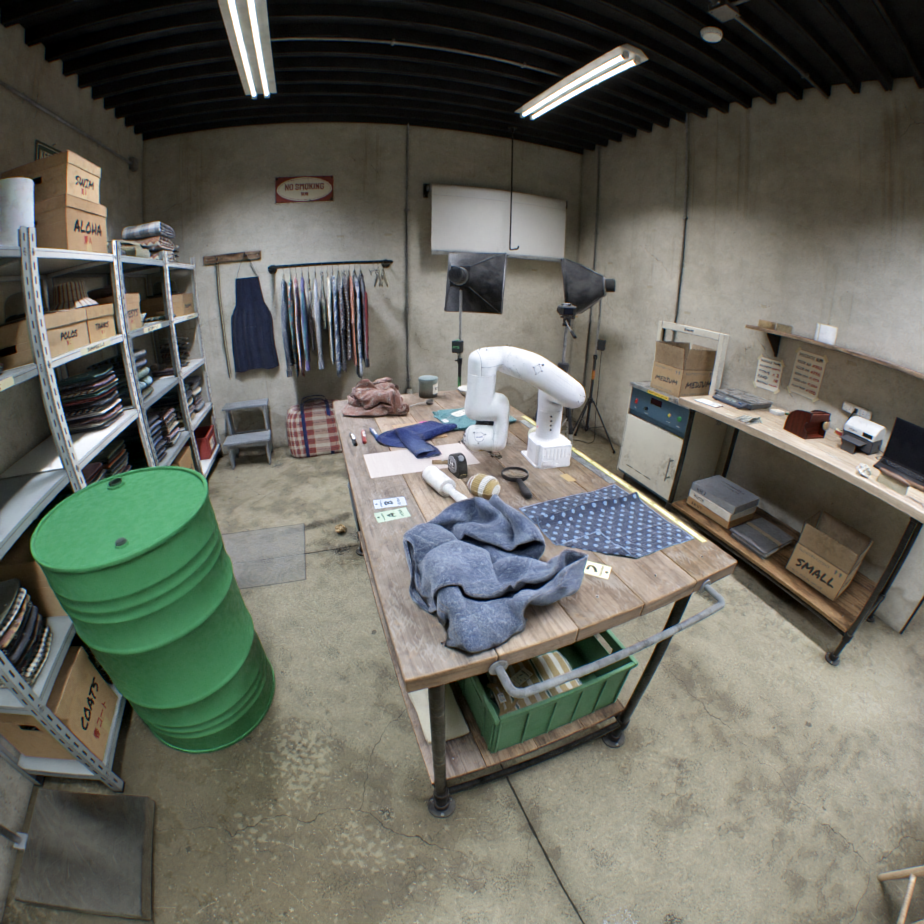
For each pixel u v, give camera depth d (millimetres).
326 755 1159
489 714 985
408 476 1216
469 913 697
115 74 1154
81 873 489
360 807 997
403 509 1043
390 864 830
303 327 2785
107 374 1482
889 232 1201
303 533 2400
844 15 583
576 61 1658
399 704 1382
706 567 812
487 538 834
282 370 3382
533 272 3787
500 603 662
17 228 775
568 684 1251
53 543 784
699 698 1330
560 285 3938
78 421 1420
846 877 500
